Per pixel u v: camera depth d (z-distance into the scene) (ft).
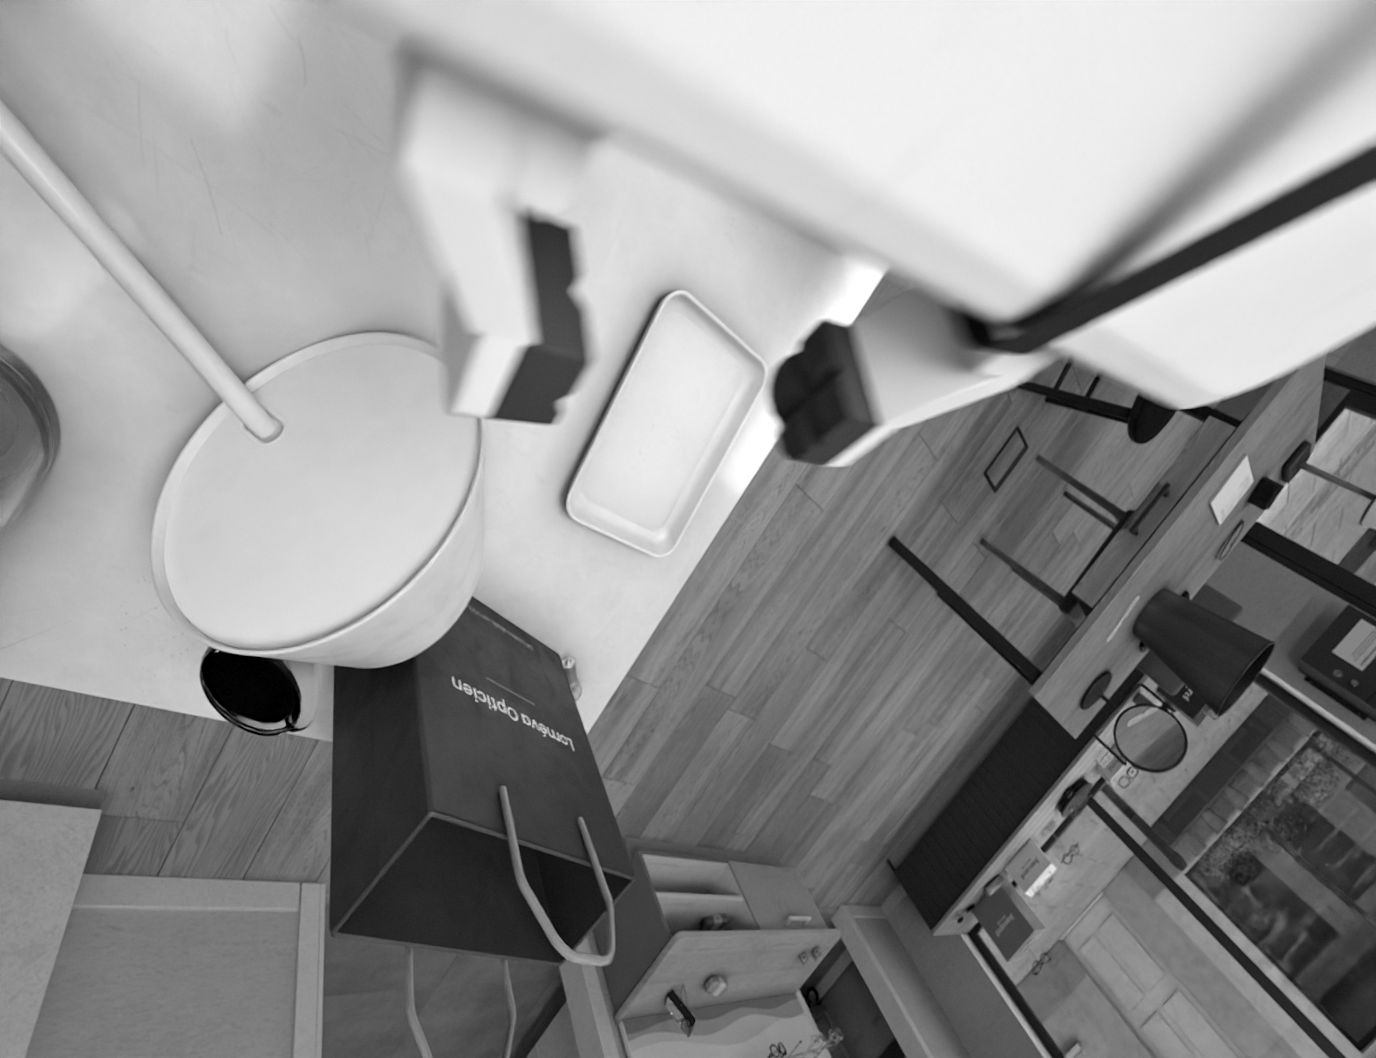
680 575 2.186
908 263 0.188
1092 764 12.354
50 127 1.009
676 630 6.850
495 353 0.223
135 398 1.223
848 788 10.992
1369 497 6.136
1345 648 10.405
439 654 1.445
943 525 8.497
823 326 0.356
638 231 1.551
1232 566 12.370
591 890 1.584
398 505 1.132
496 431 1.613
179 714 4.614
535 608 1.943
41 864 3.884
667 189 1.537
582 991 7.395
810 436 0.367
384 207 1.275
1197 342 0.283
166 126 1.071
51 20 0.959
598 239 1.512
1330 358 12.301
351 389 1.279
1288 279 0.252
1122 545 6.115
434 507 1.127
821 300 1.925
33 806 4.064
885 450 7.155
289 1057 4.933
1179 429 10.723
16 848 3.855
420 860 1.387
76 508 1.259
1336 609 11.150
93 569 1.322
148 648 1.449
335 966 6.707
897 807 12.574
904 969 13.627
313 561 1.082
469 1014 8.439
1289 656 11.391
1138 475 10.784
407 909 1.273
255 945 5.319
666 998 7.627
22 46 0.957
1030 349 0.249
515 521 1.765
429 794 1.116
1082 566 11.449
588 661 2.164
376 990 7.234
